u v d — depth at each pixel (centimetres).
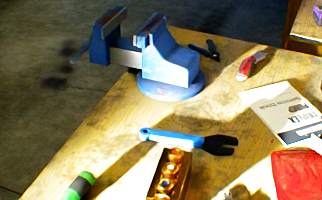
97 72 282.9
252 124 106.2
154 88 112.7
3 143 226.8
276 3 377.4
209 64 126.0
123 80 118.1
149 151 97.4
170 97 111.3
